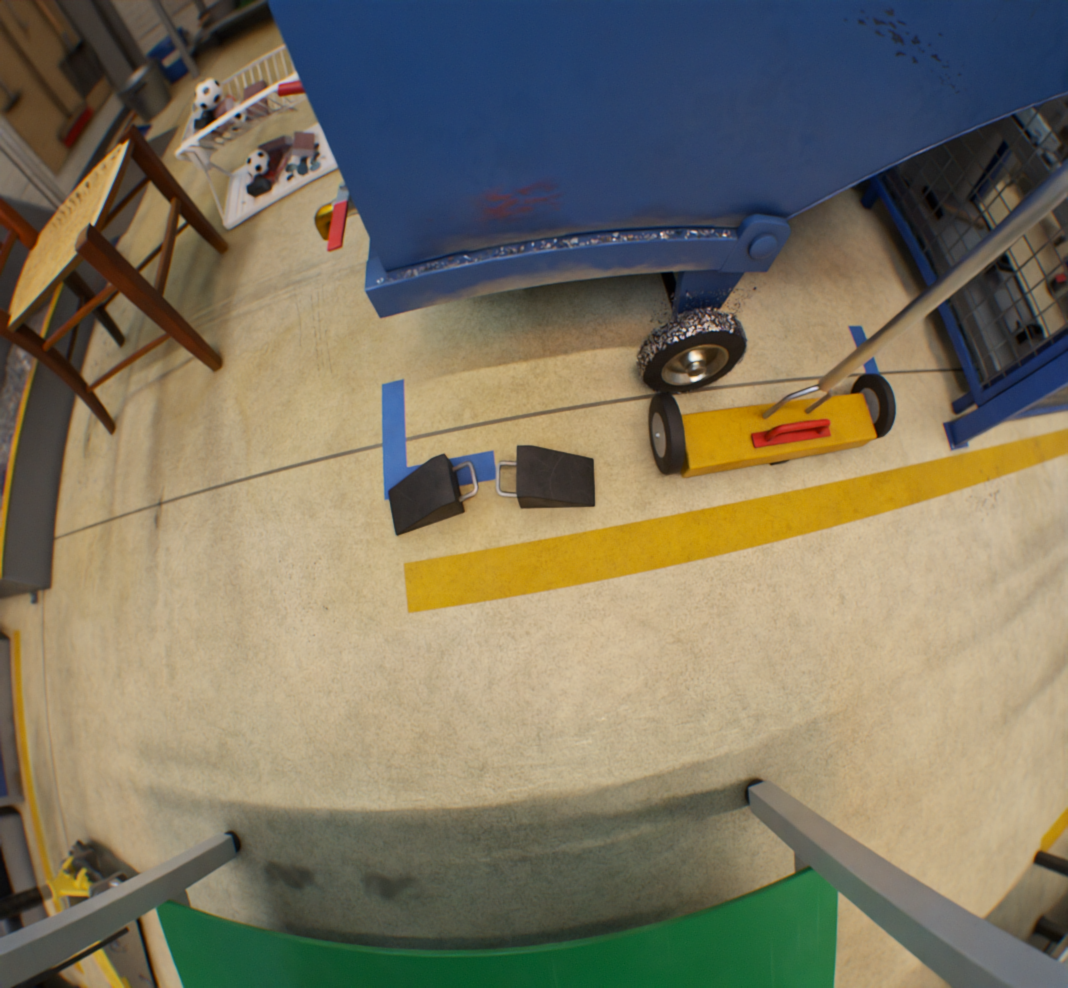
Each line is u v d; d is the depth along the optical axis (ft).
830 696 2.173
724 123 1.067
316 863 1.970
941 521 2.391
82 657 2.187
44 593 2.295
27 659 2.137
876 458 2.495
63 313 2.454
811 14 0.670
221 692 2.192
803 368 2.637
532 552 2.386
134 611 2.291
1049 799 1.784
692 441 2.259
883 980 1.625
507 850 2.026
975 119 0.803
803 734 2.131
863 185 3.034
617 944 1.270
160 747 2.078
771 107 0.992
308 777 2.096
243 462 2.528
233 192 3.185
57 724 2.028
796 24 0.710
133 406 2.674
